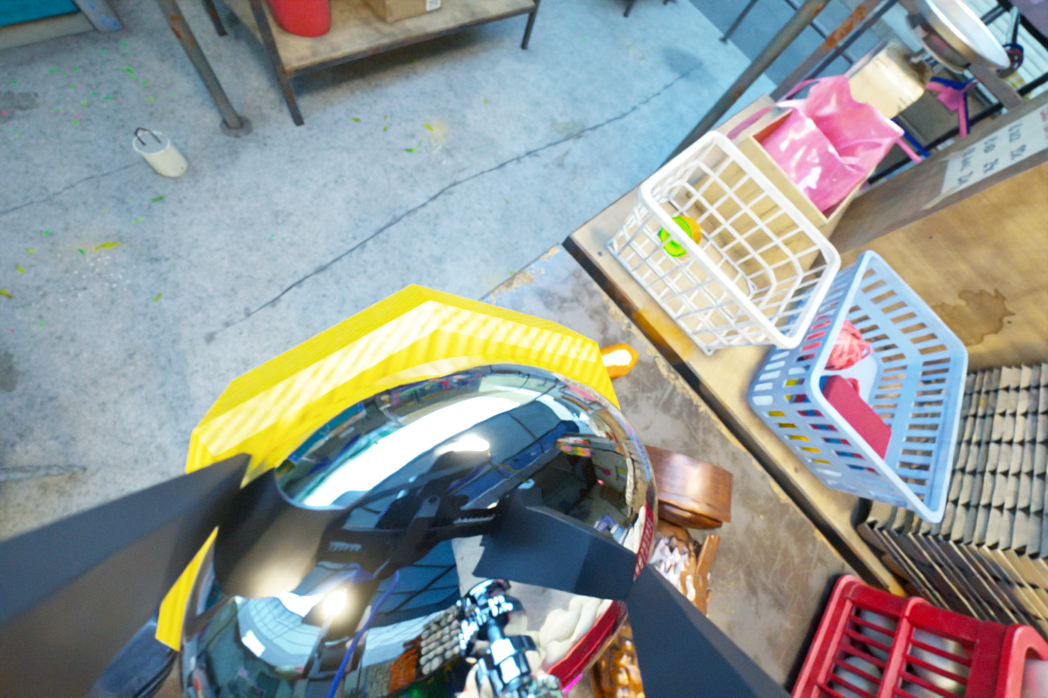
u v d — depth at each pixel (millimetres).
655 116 2104
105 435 916
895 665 296
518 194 1597
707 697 52
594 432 63
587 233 462
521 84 1859
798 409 381
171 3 922
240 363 1065
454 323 69
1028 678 241
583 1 2325
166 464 933
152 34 1353
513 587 53
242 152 1295
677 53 2442
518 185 1614
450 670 52
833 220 647
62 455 876
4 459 840
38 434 876
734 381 448
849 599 361
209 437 57
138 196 1141
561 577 58
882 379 535
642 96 2137
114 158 1158
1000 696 236
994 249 403
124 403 950
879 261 468
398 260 1326
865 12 671
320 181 1345
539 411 58
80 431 903
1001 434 378
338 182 1365
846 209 672
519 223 1543
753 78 956
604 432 65
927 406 478
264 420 58
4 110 1107
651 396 406
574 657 67
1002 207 379
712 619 339
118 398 950
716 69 2525
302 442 53
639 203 394
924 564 381
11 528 803
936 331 468
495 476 51
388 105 1561
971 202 395
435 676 51
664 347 449
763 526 390
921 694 278
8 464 840
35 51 1200
